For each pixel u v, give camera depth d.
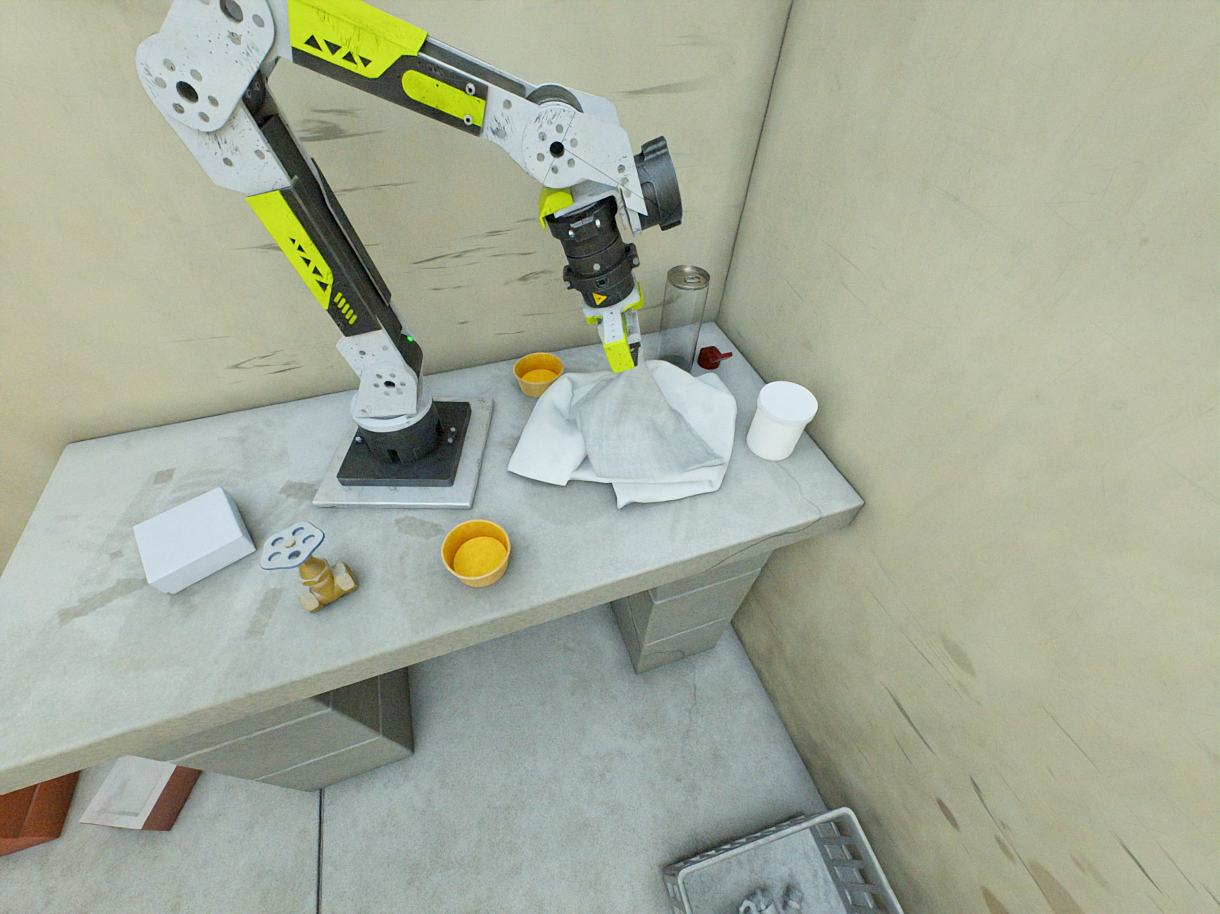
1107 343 0.348
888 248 0.498
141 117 0.445
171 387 0.640
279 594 0.516
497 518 0.584
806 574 0.785
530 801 0.910
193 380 0.643
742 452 0.661
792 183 0.606
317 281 0.423
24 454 0.643
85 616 0.496
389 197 0.559
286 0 0.290
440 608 0.510
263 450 0.645
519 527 0.576
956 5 0.387
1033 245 0.376
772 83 0.602
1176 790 0.373
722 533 0.577
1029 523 0.430
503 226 0.625
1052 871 0.490
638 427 0.613
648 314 0.810
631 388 0.585
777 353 0.718
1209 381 0.304
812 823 0.737
